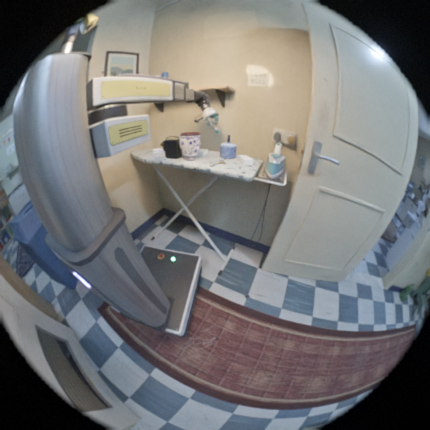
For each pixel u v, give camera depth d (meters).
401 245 0.716
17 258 0.695
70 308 0.673
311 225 0.779
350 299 0.800
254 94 0.672
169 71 0.755
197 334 0.761
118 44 0.372
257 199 1.091
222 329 0.795
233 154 0.776
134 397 0.276
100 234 0.266
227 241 1.471
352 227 0.662
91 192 0.233
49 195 0.138
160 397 0.336
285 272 1.108
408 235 0.595
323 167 0.570
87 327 0.611
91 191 0.233
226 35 0.434
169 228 1.605
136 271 0.390
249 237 1.344
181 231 1.573
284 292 1.001
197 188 1.320
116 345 0.587
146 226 1.554
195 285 0.890
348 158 0.481
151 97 0.382
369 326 0.484
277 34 0.313
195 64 0.663
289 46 0.351
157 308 0.534
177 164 0.726
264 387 0.412
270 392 0.367
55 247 0.212
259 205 1.111
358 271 1.017
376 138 0.329
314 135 0.504
